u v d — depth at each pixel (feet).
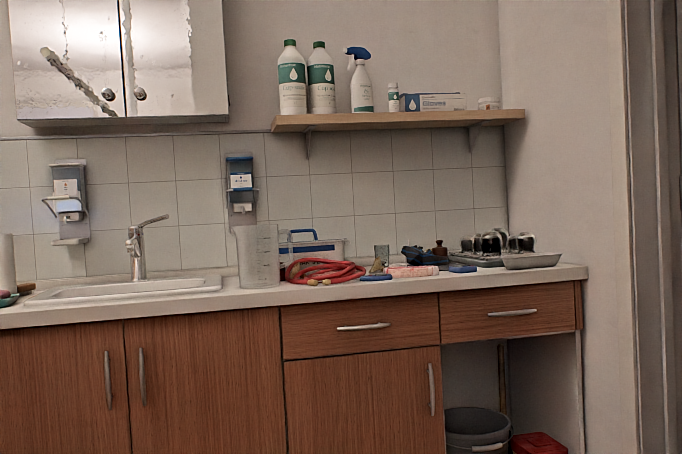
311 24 6.958
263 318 5.378
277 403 5.424
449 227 7.327
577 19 5.836
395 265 6.235
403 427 5.662
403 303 5.627
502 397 7.159
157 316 5.200
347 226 7.080
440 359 5.715
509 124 7.304
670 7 5.229
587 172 5.832
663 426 5.335
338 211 7.054
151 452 5.222
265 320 5.382
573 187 6.076
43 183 6.423
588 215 5.859
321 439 5.512
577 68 5.886
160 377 5.219
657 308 5.290
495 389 7.518
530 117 6.812
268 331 5.390
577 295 5.976
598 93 5.591
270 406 5.412
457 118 6.641
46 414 5.048
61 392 5.066
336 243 6.388
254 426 5.390
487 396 7.500
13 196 6.370
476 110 6.681
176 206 6.696
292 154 6.930
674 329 5.329
